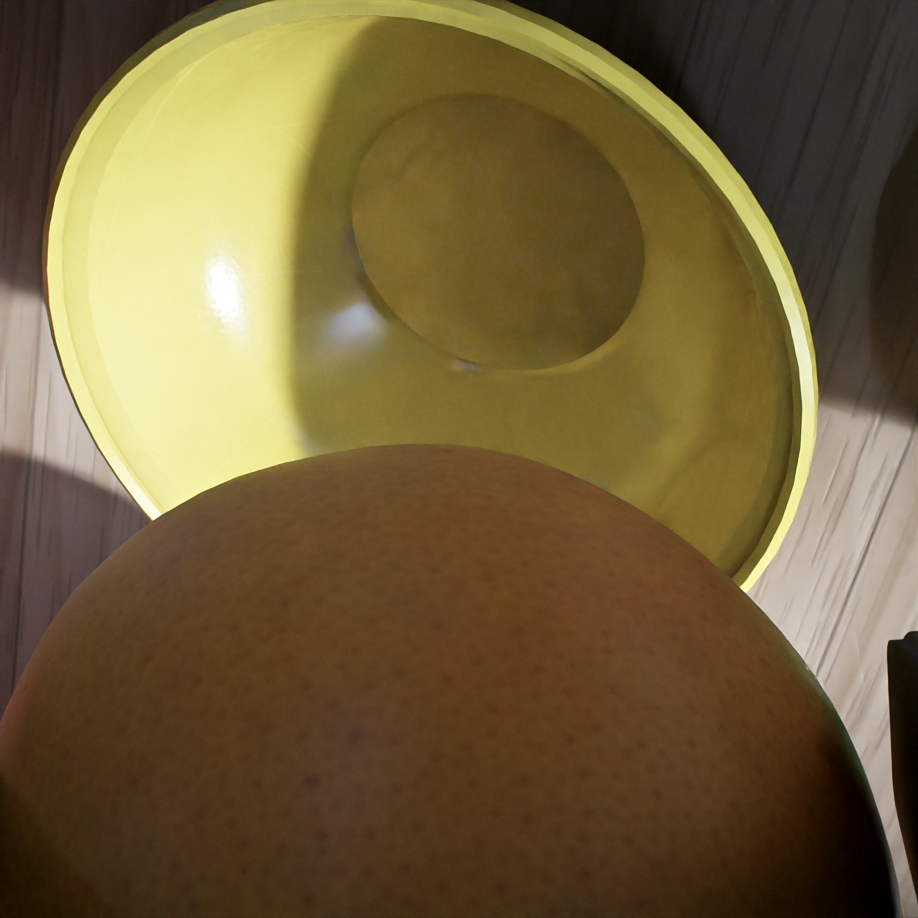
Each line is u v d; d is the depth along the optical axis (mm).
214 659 126
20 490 369
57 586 380
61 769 129
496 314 309
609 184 291
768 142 286
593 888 118
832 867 129
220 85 278
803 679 139
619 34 285
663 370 297
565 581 129
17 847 129
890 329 296
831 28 274
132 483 301
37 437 361
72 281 287
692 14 280
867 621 324
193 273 303
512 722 121
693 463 293
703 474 290
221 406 309
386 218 306
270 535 133
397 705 121
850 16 273
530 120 289
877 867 135
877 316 295
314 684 123
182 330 304
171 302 301
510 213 298
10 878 129
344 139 298
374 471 138
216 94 281
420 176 300
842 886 129
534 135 290
